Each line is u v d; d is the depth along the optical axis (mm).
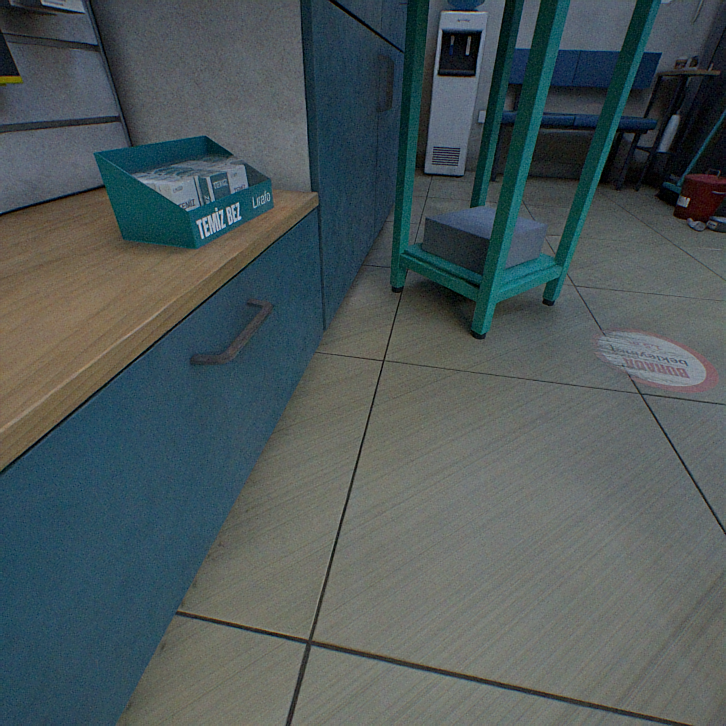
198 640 465
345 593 513
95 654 305
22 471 228
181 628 474
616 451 736
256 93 646
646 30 838
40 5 466
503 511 622
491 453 721
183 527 407
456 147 2852
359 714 415
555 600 515
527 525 603
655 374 944
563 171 3125
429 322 1117
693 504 645
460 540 579
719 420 818
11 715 241
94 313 317
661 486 673
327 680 438
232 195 493
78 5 510
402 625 485
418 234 1787
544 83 718
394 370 922
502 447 734
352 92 857
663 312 1224
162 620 391
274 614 491
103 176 421
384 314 1148
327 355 965
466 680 443
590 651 469
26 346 276
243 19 592
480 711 421
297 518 600
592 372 943
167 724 403
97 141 647
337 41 707
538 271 1111
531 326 1119
